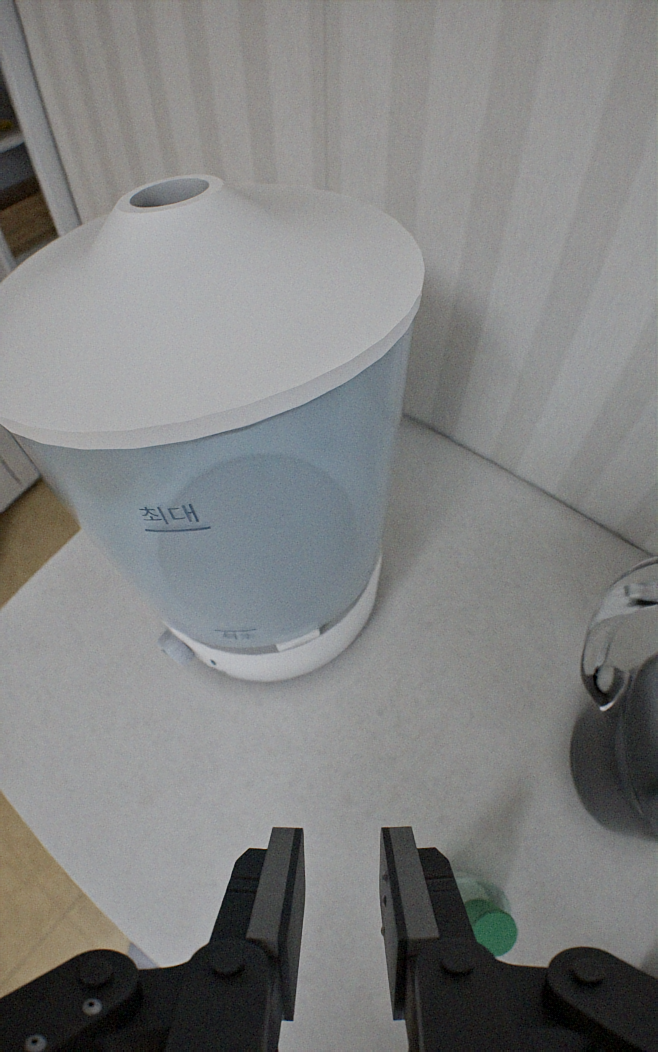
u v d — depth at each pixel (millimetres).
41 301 115
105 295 110
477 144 216
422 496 377
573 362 284
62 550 347
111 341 103
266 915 64
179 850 239
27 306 116
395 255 132
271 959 58
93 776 259
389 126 235
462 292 299
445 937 62
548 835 243
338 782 264
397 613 324
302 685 297
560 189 209
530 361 306
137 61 278
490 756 272
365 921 220
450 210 258
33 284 123
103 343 103
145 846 238
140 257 109
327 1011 190
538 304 271
